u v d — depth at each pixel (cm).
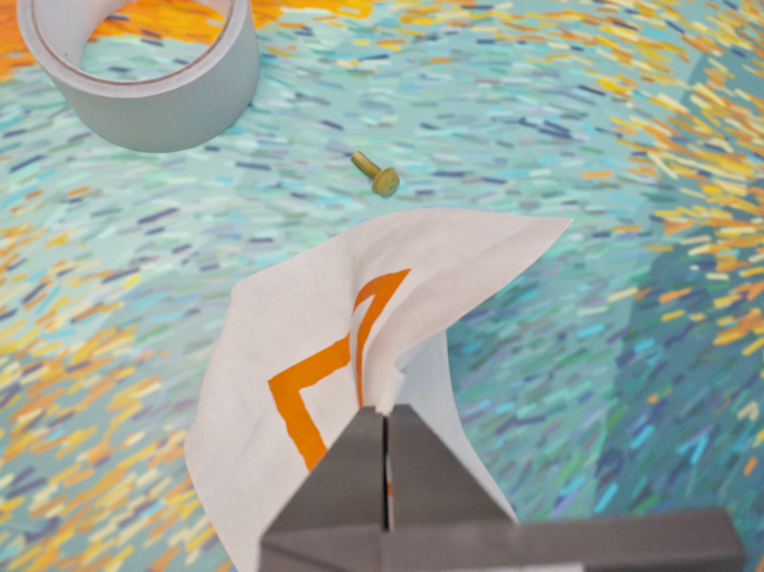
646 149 39.7
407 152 38.5
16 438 32.9
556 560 9.1
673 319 37.1
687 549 9.1
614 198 38.7
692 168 39.6
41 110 37.5
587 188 38.8
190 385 34.2
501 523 9.5
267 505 32.8
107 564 31.7
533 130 39.5
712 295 37.6
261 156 37.8
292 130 38.3
